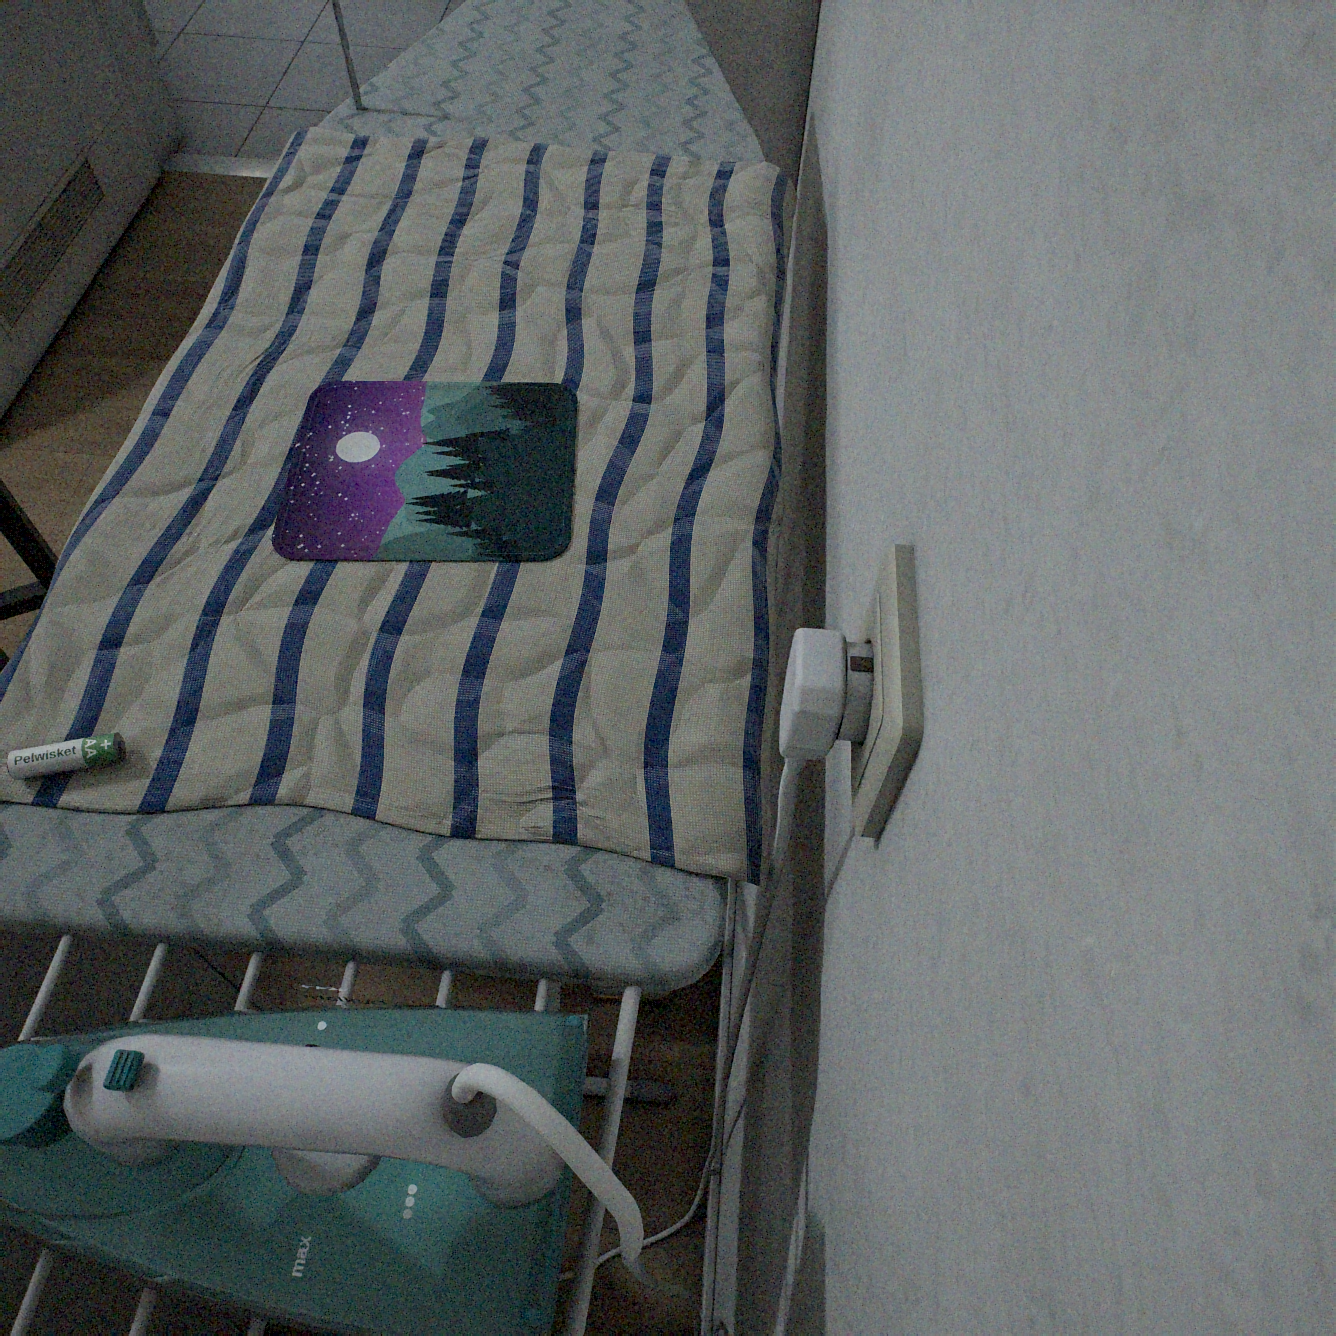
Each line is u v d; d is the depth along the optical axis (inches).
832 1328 15.51
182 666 21.38
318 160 31.77
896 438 16.64
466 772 20.17
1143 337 7.02
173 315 82.77
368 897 18.74
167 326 82.00
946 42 15.25
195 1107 11.73
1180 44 6.82
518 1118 12.23
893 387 17.38
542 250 29.70
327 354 26.94
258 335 27.25
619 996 52.86
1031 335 9.64
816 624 26.35
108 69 83.97
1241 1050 5.06
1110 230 7.82
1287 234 5.28
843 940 17.64
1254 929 5.04
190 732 20.50
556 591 22.76
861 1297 13.59
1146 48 7.41
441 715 20.90
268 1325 45.00
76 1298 30.59
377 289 28.50
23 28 73.86
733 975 50.78
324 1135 11.62
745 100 51.53
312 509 23.81
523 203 30.99
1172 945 5.86
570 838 19.44
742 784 20.15
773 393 27.27
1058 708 8.05
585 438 25.46
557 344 27.42
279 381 26.30
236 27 109.36
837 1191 16.10
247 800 19.69
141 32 89.34
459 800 19.81
